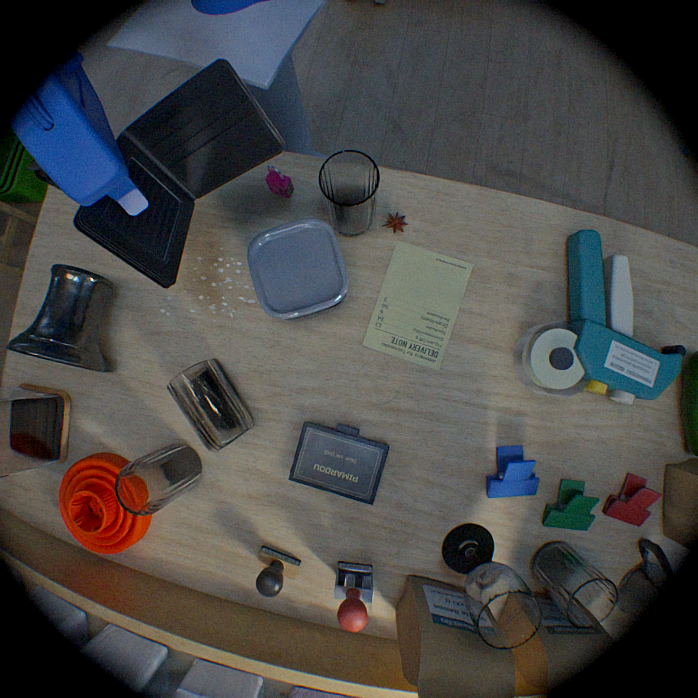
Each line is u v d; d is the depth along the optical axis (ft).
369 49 4.596
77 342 1.307
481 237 1.494
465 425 1.457
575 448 1.426
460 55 4.522
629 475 1.392
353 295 1.511
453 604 1.254
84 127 0.514
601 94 4.385
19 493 1.552
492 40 4.511
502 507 1.431
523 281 1.475
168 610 1.305
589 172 4.340
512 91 4.454
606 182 4.321
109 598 1.262
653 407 1.414
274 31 1.553
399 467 1.463
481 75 4.489
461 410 1.461
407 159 4.478
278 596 1.460
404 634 1.218
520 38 4.493
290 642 1.297
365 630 1.432
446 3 4.583
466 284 1.483
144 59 4.799
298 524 1.473
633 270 1.449
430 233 1.507
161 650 1.344
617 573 1.381
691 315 1.422
